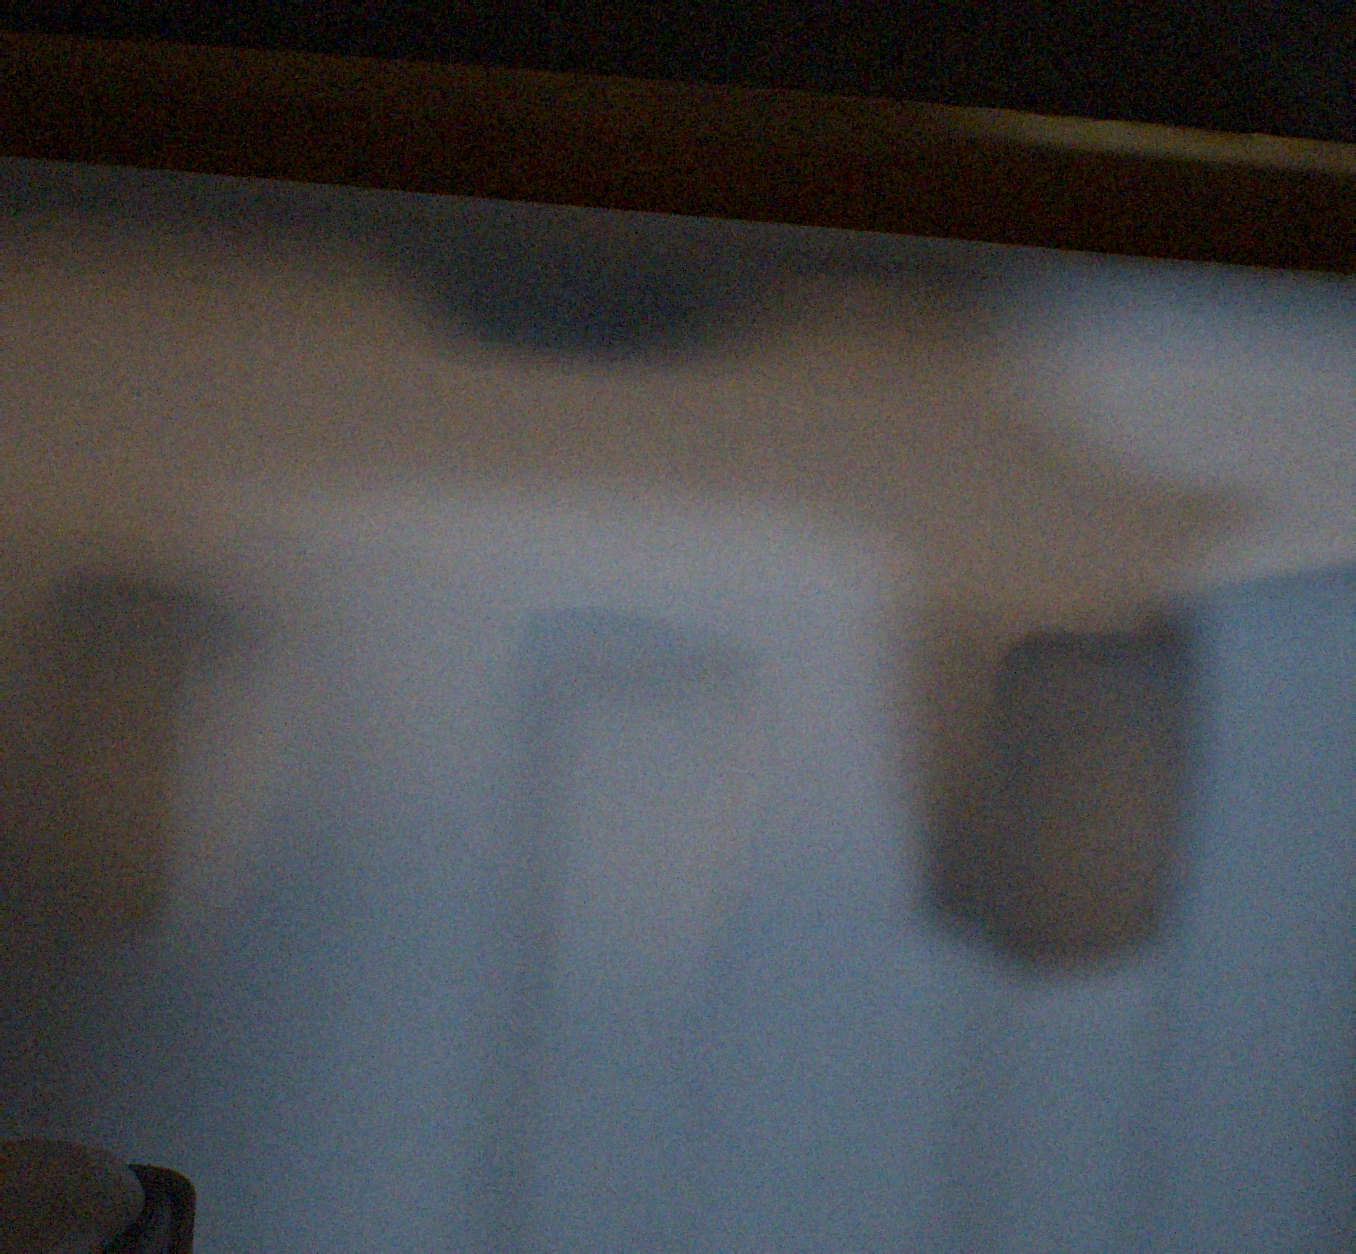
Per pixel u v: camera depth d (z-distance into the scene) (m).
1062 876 0.195
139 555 0.189
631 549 0.191
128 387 0.171
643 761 0.192
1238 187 0.178
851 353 0.165
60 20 0.206
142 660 0.189
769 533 0.188
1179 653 0.197
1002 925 0.197
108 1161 0.149
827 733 0.196
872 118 0.176
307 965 0.195
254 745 0.191
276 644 0.191
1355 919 0.200
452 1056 0.197
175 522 0.188
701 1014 0.195
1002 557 0.190
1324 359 0.167
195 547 0.190
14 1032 0.193
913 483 0.179
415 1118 0.197
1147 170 0.178
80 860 0.190
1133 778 0.195
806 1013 0.198
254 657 0.190
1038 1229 0.199
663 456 0.177
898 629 0.195
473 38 0.209
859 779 0.196
